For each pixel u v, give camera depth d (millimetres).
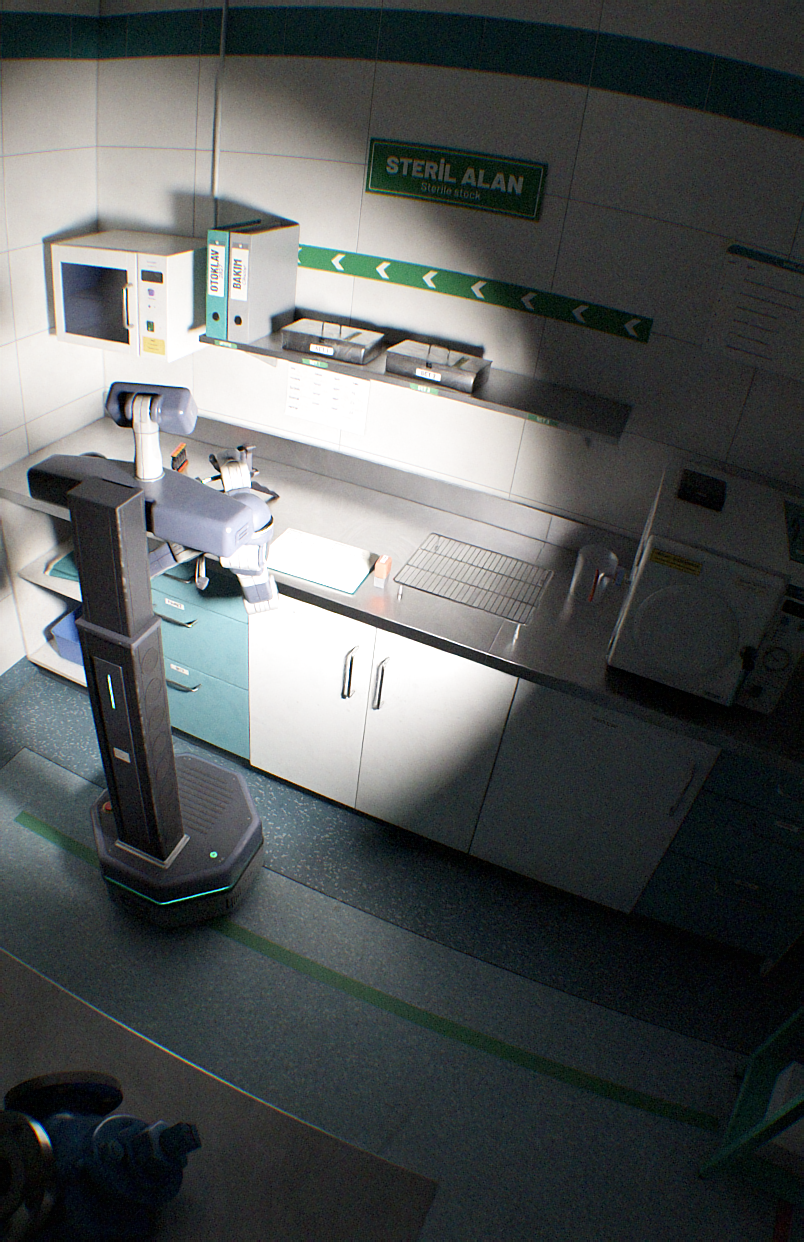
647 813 2016
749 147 1578
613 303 1940
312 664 2213
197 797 2268
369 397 2388
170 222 2300
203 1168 920
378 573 2064
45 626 2898
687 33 1477
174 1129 790
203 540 1473
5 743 2645
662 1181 1691
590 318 1986
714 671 1753
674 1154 1752
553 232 1896
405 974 2146
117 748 1813
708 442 2039
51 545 2782
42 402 2496
